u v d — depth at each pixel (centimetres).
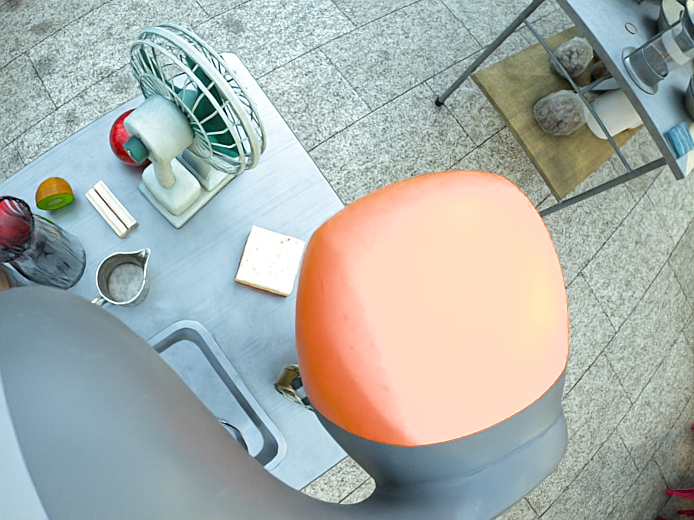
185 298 63.9
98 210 61.3
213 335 64.0
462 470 19.0
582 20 93.8
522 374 18.1
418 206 17.7
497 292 17.0
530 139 142.4
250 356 64.7
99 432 11.0
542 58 150.9
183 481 11.9
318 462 64.3
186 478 12.0
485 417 18.2
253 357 64.8
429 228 17.2
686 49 80.4
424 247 17.0
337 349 18.4
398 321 17.0
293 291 67.5
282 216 68.9
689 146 93.1
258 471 15.6
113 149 60.0
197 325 60.8
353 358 18.0
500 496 18.5
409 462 19.2
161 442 12.0
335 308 18.1
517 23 116.1
